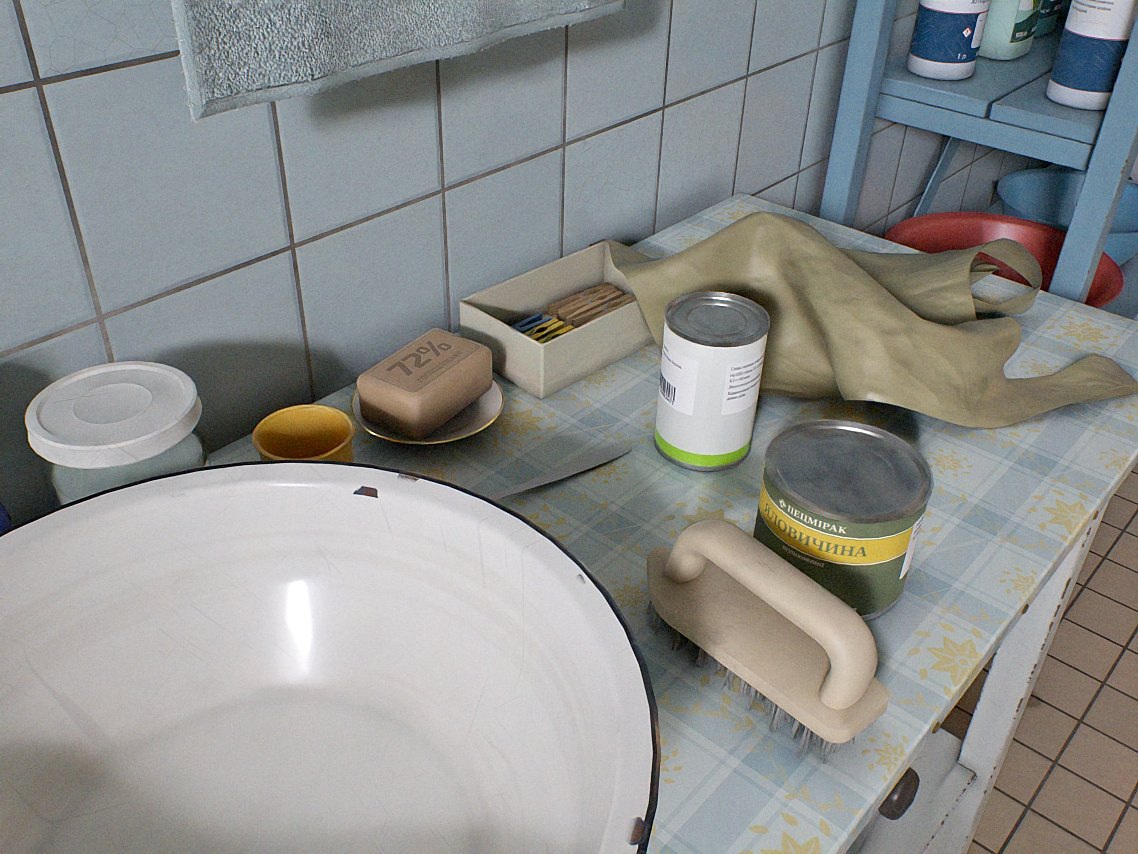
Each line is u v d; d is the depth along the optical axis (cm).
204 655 57.7
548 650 52.0
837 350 79.5
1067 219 180.3
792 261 85.1
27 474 68.9
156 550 56.4
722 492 74.6
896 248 108.4
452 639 56.7
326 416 71.9
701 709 58.6
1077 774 150.2
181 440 59.8
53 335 66.4
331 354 84.9
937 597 66.4
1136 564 187.1
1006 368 89.5
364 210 81.6
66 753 53.3
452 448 78.0
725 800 53.8
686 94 108.0
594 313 92.8
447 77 82.6
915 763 125.0
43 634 53.6
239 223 73.5
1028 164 203.2
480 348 79.3
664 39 101.6
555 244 101.4
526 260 99.0
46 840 50.8
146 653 56.5
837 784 54.8
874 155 148.5
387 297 87.2
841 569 61.8
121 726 55.3
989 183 190.4
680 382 73.3
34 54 59.0
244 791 53.3
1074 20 118.0
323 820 52.0
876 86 129.4
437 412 76.3
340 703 58.0
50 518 54.0
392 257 85.8
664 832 52.2
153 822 51.7
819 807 53.7
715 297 76.2
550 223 99.5
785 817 53.1
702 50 107.1
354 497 57.4
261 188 73.7
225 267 74.0
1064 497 75.1
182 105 66.8
